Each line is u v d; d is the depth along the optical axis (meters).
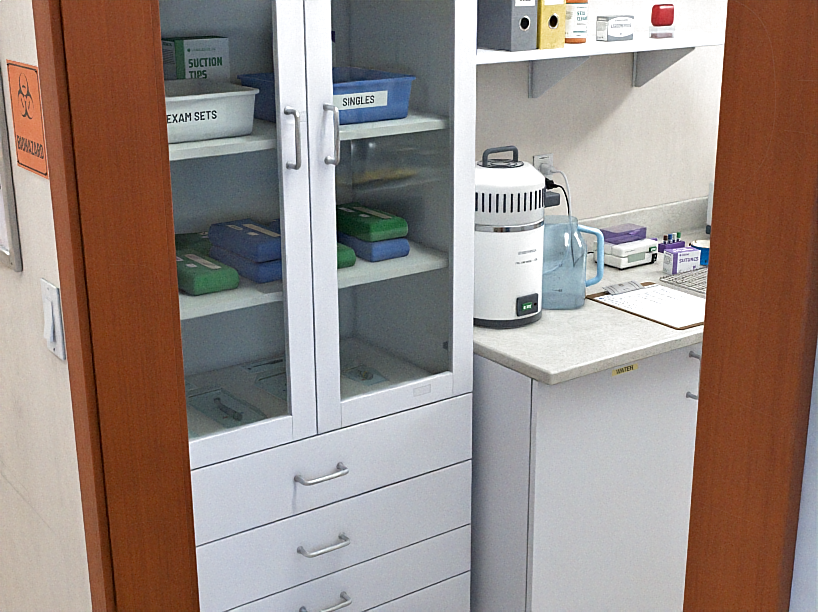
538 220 2.623
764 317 0.656
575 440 2.534
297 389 2.281
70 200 1.578
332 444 2.364
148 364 1.701
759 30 0.624
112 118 1.580
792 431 0.655
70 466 1.839
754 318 0.662
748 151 0.644
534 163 3.100
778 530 0.675
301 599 2.414
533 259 2.635
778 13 0.613
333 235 2.243
